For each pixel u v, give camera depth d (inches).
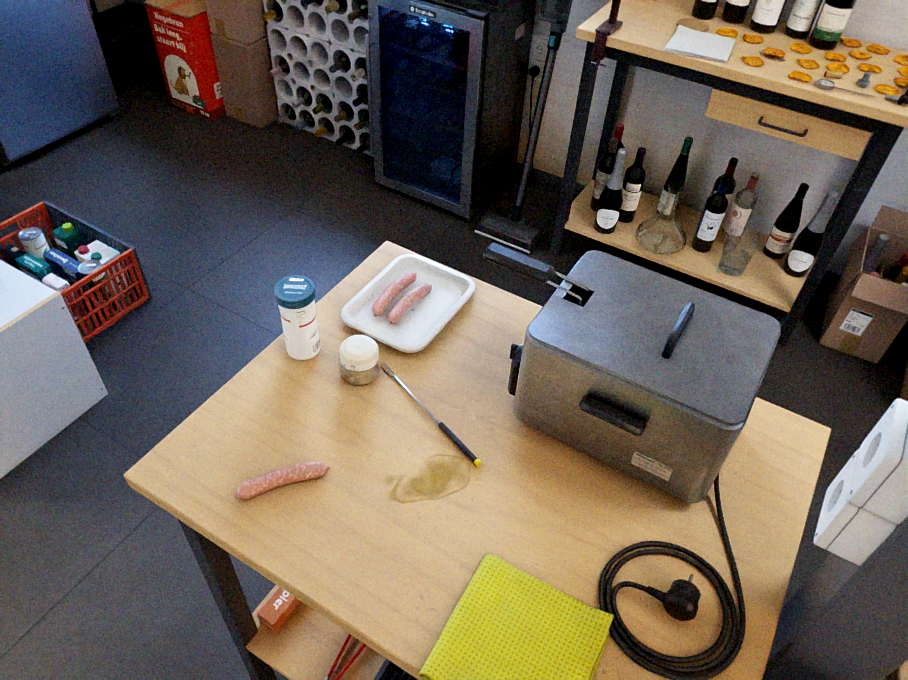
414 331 47.82
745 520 38.70
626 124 109.54
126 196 117.58
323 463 39.39
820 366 96.21
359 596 34.85
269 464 40.05
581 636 33.65
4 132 116.49
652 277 41.02
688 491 37.84
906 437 25.86
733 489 40.08
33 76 116.95
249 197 118.75
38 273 92.95
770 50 82.90
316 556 36.25
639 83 104.54
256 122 133.89
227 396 43.39
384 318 48.60
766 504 39.47
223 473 39.51
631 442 37.88
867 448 28.24
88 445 82.57
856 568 29.57
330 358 45.95
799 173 100.15
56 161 124.11
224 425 41.84
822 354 97.85
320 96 129.17
